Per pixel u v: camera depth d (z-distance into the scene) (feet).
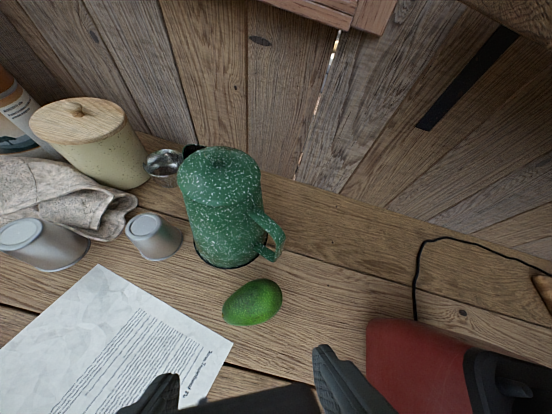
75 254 1.018
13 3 1.049
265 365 0.966
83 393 0.793
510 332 1.340
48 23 1.093
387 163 1.351
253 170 0.790
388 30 0.806
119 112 1.099
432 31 0.780
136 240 0.936
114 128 1.030
